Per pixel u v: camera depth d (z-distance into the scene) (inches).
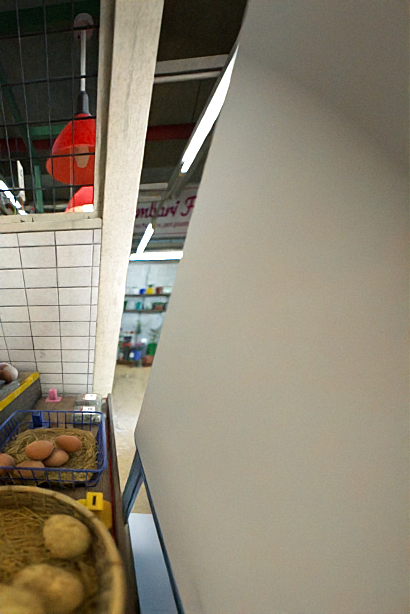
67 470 12.92
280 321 5.36
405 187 3.26
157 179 141.31
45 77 81.61
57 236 21.79
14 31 28.30
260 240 6.27
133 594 32.53
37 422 22.50
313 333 4.50
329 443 4.04
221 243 8.40
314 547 4.17
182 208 124.25
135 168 18.53
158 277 192.07
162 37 70.41
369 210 3.69
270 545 5.16
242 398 6.53
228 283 7.72
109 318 27.03
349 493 3.67
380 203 3.55
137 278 193.85
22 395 25.90
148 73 15.46
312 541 4.21
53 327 28.06
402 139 3.34
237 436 6.63
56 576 7.66
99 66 15.89
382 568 3.20
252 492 5.85
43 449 14.34
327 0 4.75
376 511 3.31
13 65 77.69
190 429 9.87
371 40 3.85
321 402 4.24
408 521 2.98
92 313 26.51
